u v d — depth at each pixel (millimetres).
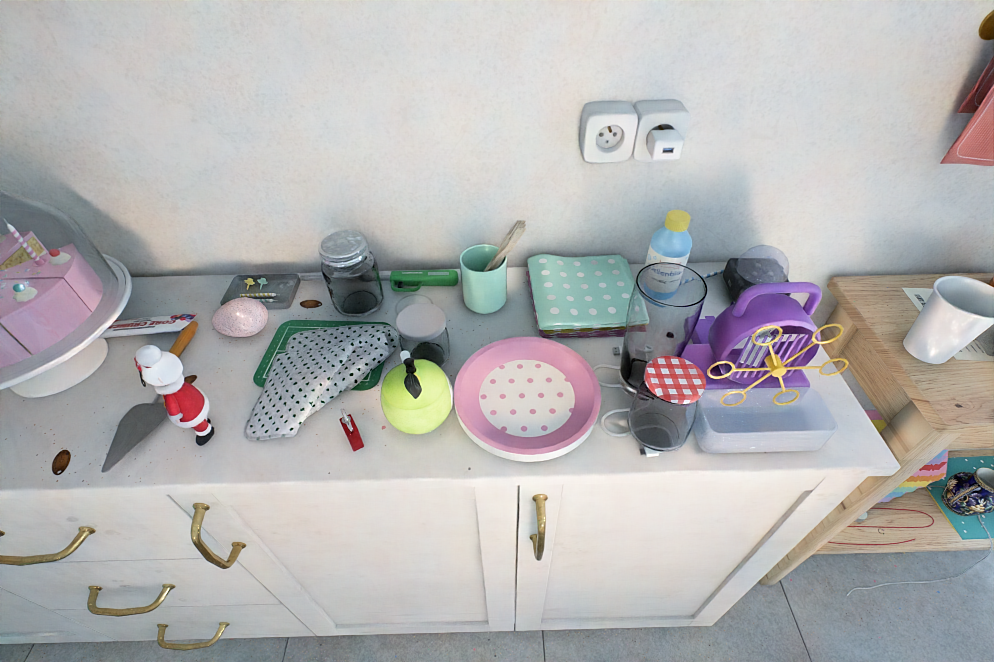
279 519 701
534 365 689
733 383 617
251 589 883
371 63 646
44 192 768
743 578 890
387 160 741
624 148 689
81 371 705
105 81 656
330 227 823
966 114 708
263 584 865
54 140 710
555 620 1075
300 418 631
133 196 776
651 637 1158
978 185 790
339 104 682
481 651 1145
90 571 807
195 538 631
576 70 657
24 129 698
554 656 1135
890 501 1174
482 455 608
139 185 763
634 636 1160
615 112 657
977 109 642
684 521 731
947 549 1101
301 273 867
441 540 764
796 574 1250
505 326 765
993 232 855
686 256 743
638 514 711
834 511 943
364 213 805
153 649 1159
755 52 645
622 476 589
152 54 634
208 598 913
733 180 775
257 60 641
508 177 765
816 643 1144
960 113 707
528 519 697
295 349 731
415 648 1151
